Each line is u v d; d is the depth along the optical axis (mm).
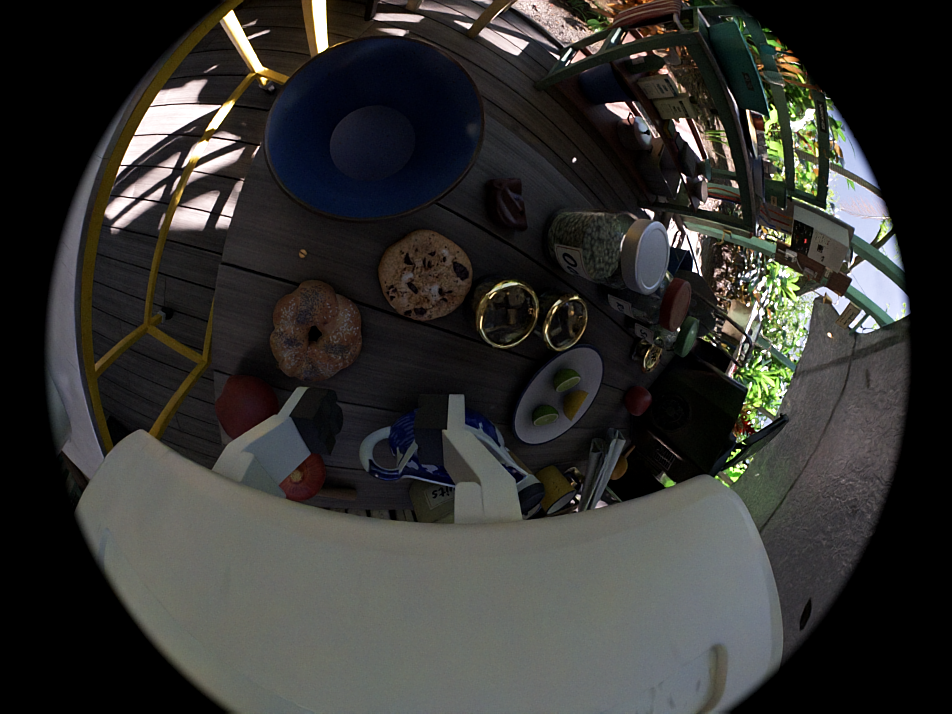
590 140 960
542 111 802
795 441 920
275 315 158
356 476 297
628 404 511
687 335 290
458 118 129
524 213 212
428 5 303
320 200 117
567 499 497
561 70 543
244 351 170
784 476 860
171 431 617
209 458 803
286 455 61
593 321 356
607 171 1095
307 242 162
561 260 242
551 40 550
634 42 236
